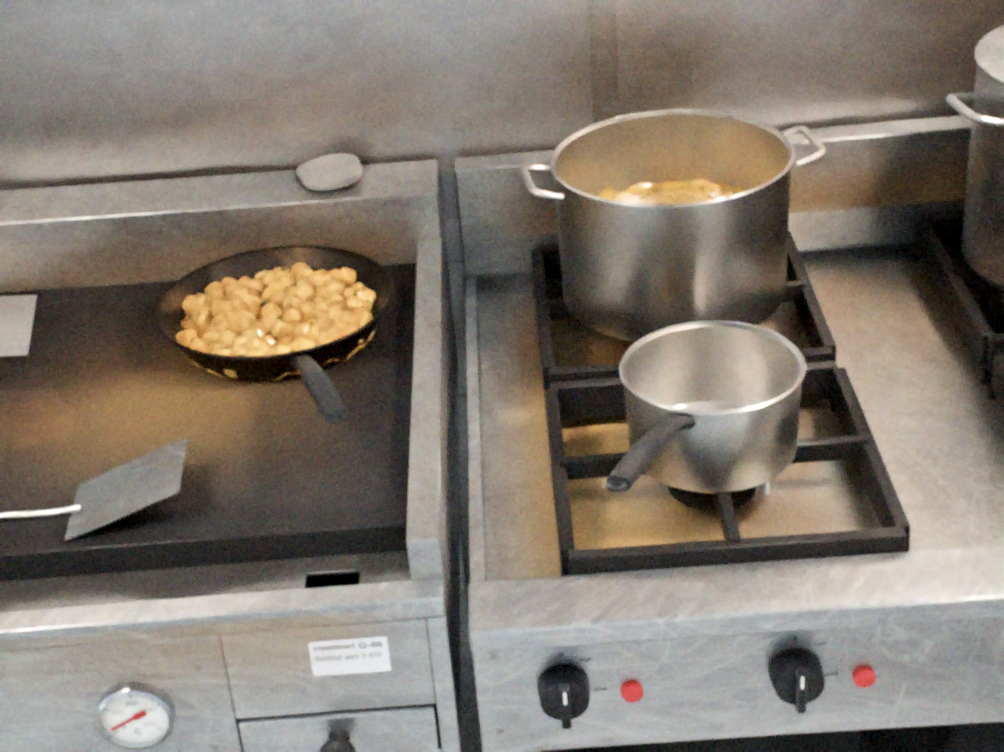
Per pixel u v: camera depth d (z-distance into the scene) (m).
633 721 1.570
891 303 2.012
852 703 1.564
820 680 1.516
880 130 2.053
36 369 1.880
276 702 1.548
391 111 2.066
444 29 2.016
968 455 1.726
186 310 1.895
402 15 2.006
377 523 1.576
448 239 2.156
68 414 1.790
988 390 1.813
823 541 1.527
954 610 1.474
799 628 1.480
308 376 1.678
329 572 1.568
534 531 1.666
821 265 2.110
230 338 1.840
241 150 2.088
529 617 1.487
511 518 1.689
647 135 1.986
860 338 1.946
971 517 1.636
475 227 2.089
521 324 2.036
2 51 2.019
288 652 1.519
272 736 1.563
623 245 1.794
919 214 2.096
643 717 1.568
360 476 1.647
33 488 1.671
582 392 1.795
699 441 1.562
